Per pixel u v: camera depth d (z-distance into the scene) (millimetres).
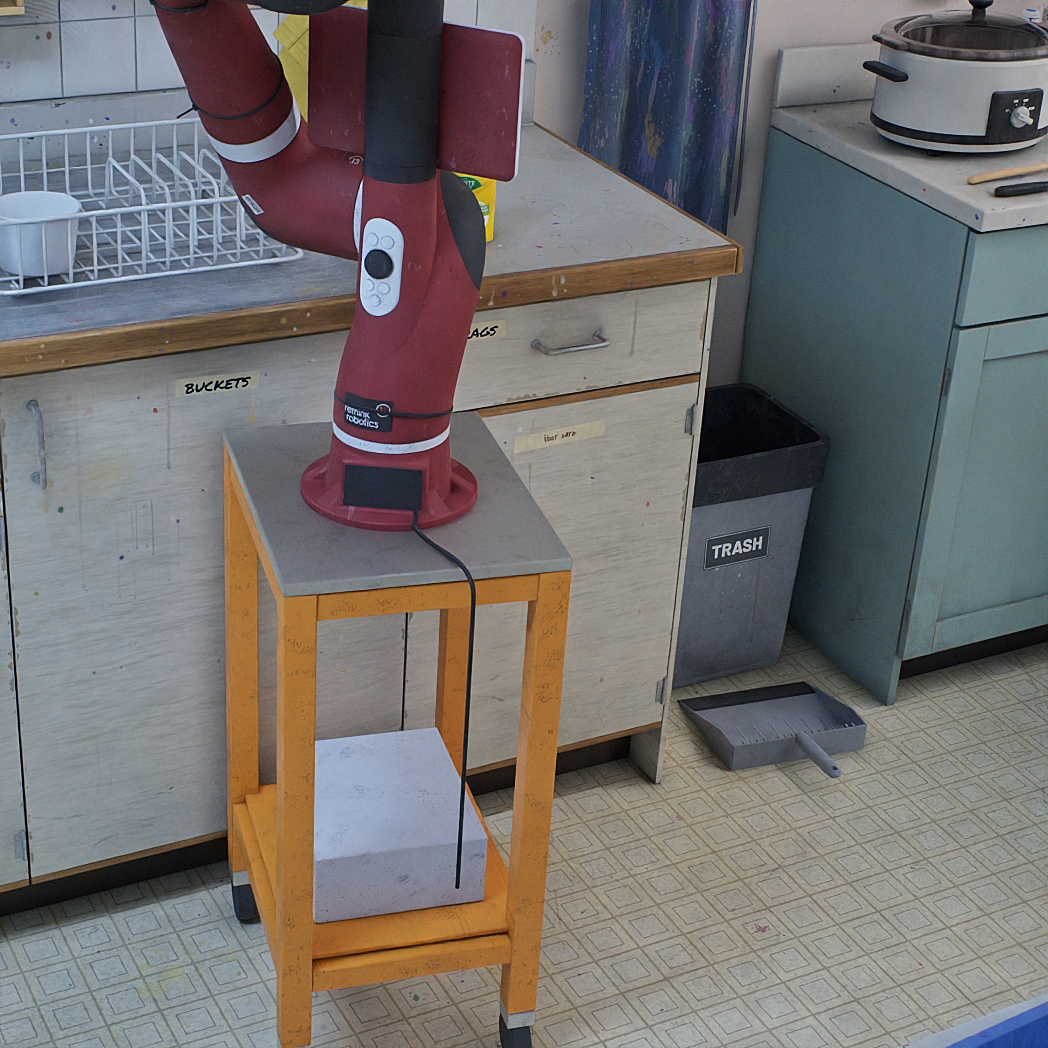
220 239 2599
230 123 2188
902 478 3287
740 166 3441
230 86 2143
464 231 2252
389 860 2479
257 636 2615
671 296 2772
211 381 2490
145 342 2392
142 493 2514
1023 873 3039
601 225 2800
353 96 2201
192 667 2667
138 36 2856
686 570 3317
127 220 2715
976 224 3016
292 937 2397
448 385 2283
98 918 2815
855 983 2791
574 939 2840
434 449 2309
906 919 2924
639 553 2954
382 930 2491
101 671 2602
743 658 3487
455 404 2680
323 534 2274
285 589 2170
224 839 2929
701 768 3237
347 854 2459
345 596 2199
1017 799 3212
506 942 2504
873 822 3133
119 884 2874
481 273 2276
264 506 2326
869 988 2783
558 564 2258
